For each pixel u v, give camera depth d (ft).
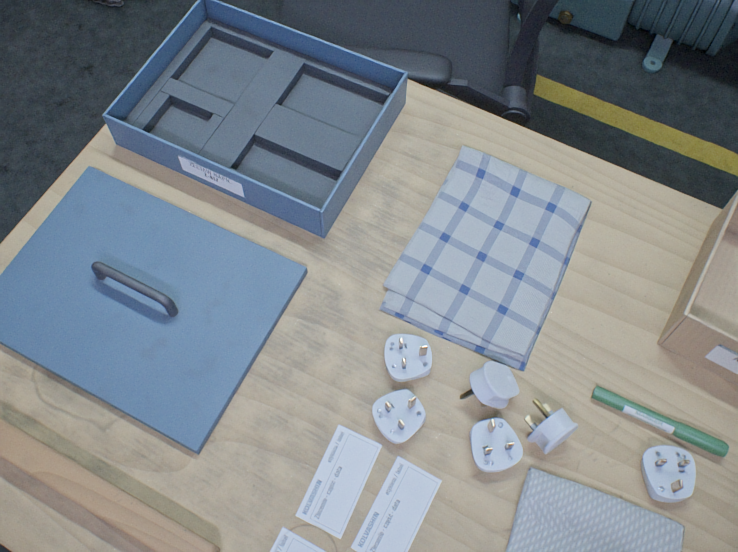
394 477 2.627
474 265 3.003
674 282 2.964
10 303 2.945
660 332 2.864
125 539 2.553
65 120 7.144
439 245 3.043
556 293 2.954
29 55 7.560
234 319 2.887
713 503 2.560
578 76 7.241
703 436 2.611
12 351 2.896
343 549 2.520
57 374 2.813
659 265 3.002
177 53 3.503
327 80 3.479
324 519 2.565
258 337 2.849
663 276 2.978
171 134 3.351
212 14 3.585
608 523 2.480
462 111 3.403
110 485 2.542
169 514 2.589
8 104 7.258
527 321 2.882
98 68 7.452
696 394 2.744
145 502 2.610
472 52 5.156
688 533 2.516
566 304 2.930
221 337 2.853
